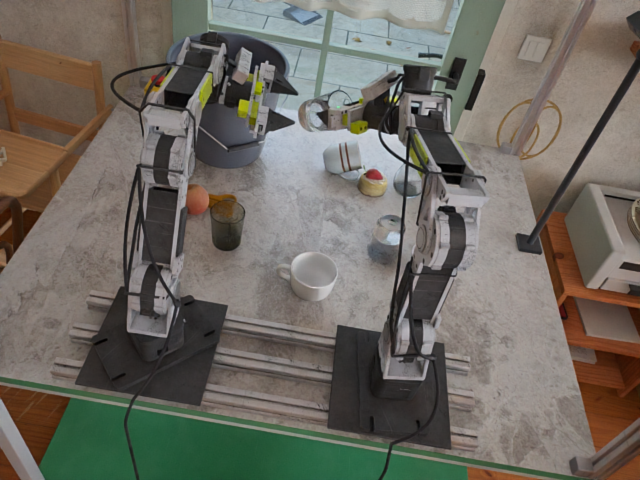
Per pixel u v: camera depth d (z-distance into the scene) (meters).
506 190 1.609
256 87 1.128
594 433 2.079
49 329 1.088
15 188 1.502
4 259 1.885
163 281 0.903
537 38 1.683
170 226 0.936
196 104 0.891
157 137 0.891
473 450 1.021
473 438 1.020
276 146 1.608
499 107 1.870
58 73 1.754
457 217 0.798
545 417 1.099
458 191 0.762
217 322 1.109
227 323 1.118
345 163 1.496
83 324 1.071
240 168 1.516
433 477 1.645
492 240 1.448
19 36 1.898
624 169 1.982
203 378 1.019
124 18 1.570
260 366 1.059
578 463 1.011
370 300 1.250
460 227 0.786
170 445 1.607
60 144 2.215
